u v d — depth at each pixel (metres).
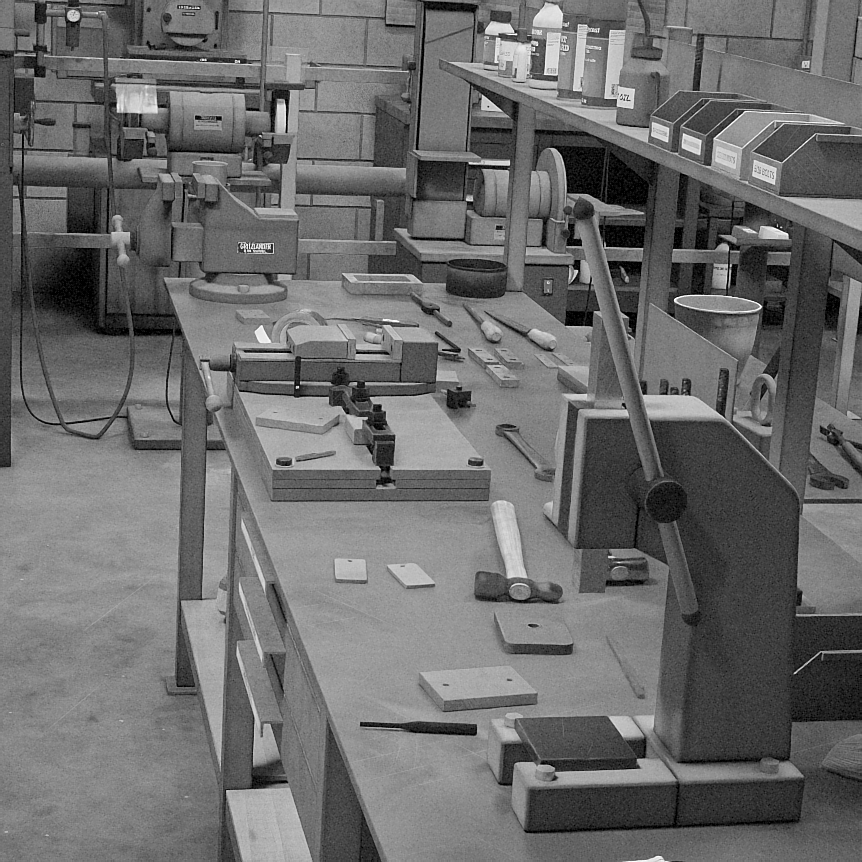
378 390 3.043
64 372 7.051
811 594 2.397
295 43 8.340
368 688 2.024
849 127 2.430
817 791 1.845
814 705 2.006
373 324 3.730
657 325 3.063
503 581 2.302
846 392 7.079
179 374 7.127
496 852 1.687
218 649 3.969
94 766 3.895
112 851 3.553
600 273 1.594
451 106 6.229
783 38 8.766
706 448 1.701
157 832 3.637
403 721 1.947
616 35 3.234
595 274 1.595
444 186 6.293
